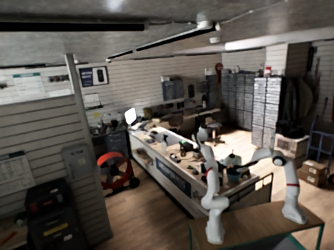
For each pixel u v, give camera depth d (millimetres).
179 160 2845
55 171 2113
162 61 5219
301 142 3592
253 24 1191
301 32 3403
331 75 3871
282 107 4014
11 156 1864
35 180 2024
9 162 1867
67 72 4149
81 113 2101
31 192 1834
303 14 1020
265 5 762
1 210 1933
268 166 3981
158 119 4861
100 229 2553
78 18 700
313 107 4269
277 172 3750
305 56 4053
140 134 4181
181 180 2797
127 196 3481
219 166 1837
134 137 4323
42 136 1963
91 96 4511
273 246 2059
